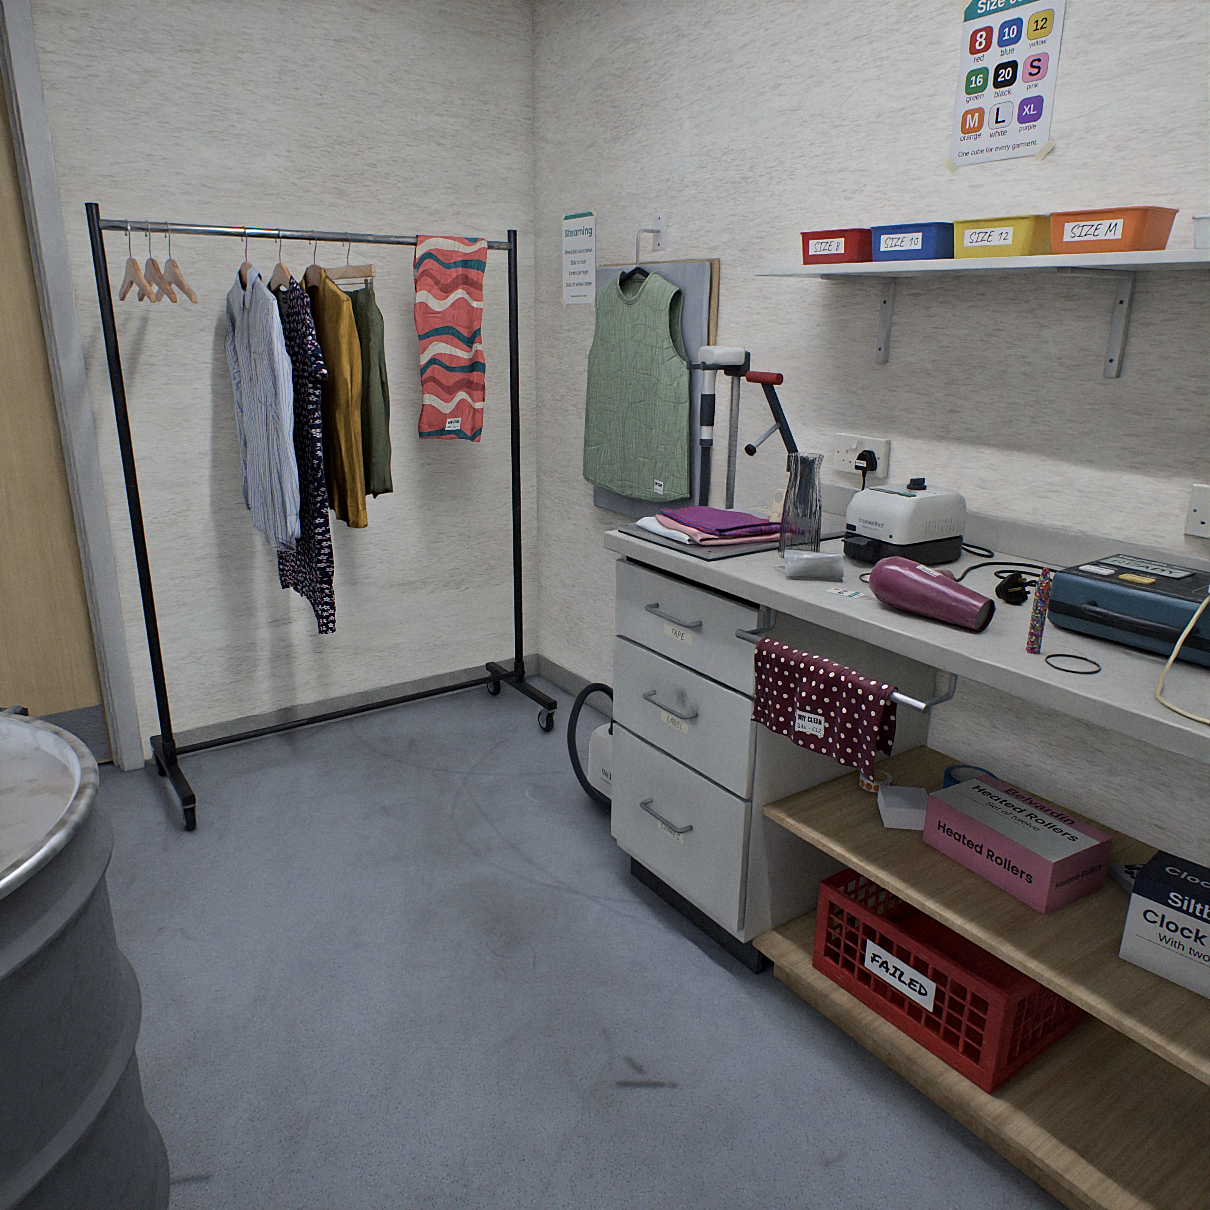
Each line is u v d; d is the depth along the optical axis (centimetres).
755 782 185.9
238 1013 189.9
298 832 255.4
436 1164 156.9
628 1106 168.8
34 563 266.8
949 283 194.5
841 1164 157.8
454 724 322.7
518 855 245.9
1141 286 164.1
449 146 296.1
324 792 276.6
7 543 261.7
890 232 182.9
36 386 256.2
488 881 234.6
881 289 208.4
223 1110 167.0
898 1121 166.4
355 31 272.1
